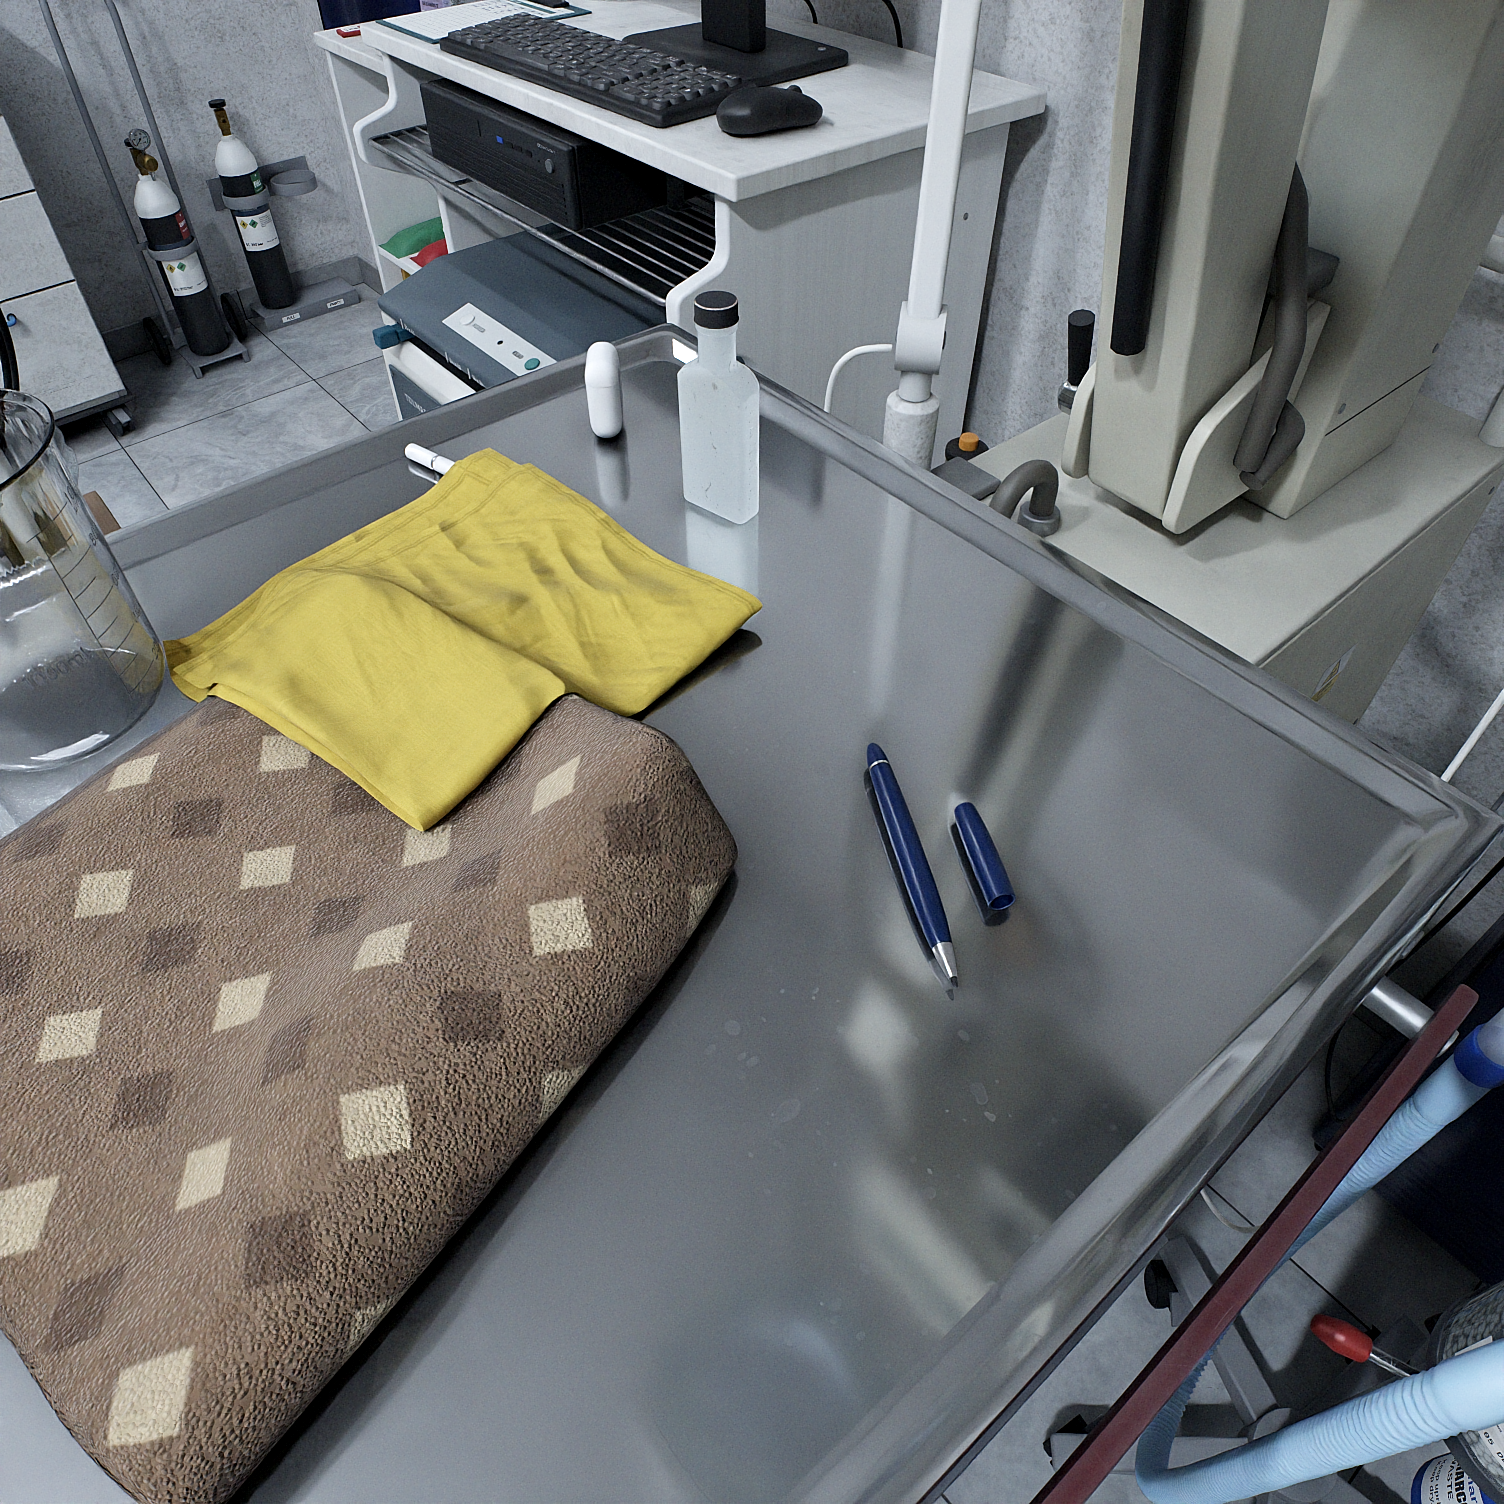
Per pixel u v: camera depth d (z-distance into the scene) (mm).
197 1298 294
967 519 611
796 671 532
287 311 2890
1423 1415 339
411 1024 344
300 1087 333
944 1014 401
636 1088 381
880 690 523
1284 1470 428
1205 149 532
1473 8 567
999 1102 377
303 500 636
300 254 2949
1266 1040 384
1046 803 473
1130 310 617
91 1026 370
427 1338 323
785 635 551
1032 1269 336
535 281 1425
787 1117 373
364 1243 307
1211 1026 397
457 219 1552
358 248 3035
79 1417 280
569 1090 368
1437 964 1320
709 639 530
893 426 779
